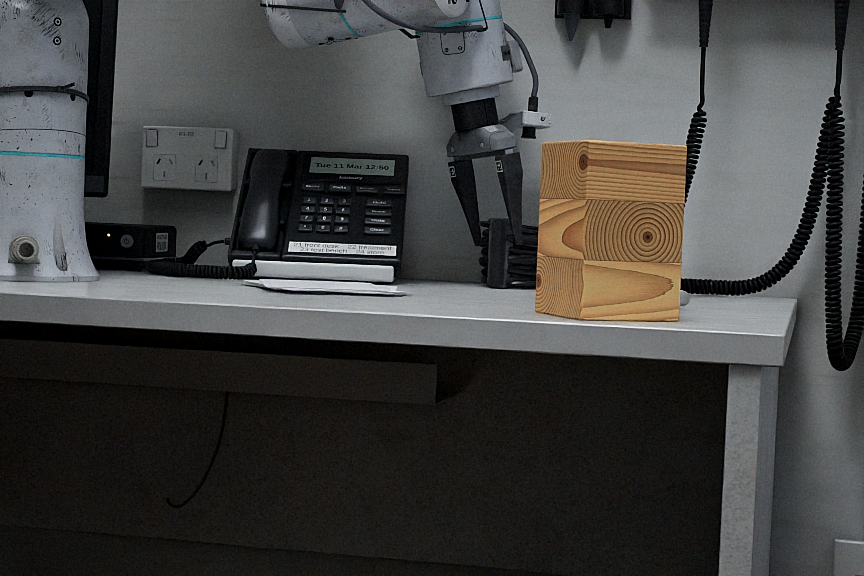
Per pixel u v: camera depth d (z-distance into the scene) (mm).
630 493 1938
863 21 1921
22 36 1619
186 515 2059
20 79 1621
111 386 2075
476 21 1934
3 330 2104
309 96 2069
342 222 1912
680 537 1927
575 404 1949
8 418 2107
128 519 2076
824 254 1939
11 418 2106
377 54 2048
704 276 1970
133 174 2123
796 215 1945
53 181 1641
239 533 2045
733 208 1960
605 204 1365
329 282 1734
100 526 2085
